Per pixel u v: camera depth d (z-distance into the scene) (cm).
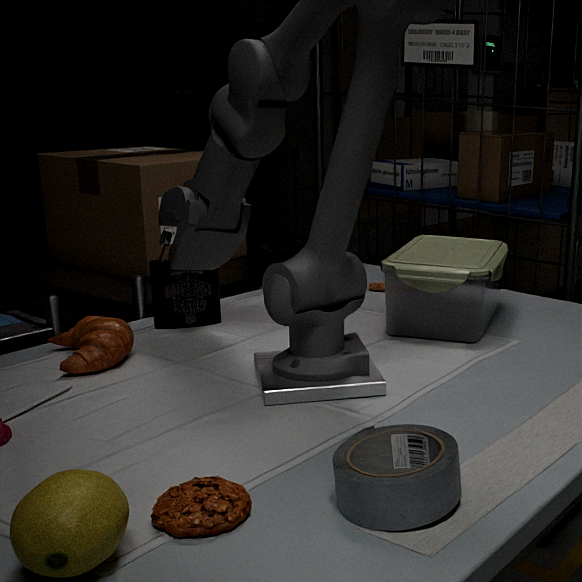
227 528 66.5
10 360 102.0
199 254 107.7
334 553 64.7
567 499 78.9
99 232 143.4
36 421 85.1
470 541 67.3
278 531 67.3
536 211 195.9
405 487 66.5
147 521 67.7
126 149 157.3
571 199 188.6
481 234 675.2
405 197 213.9
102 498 59.2
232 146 98.4
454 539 67.5
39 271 144.9
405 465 76.3
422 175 208.6
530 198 215.5
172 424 86.1
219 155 97.9
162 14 543.2
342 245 92.4
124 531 61.4
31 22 510.0
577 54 1355.3
